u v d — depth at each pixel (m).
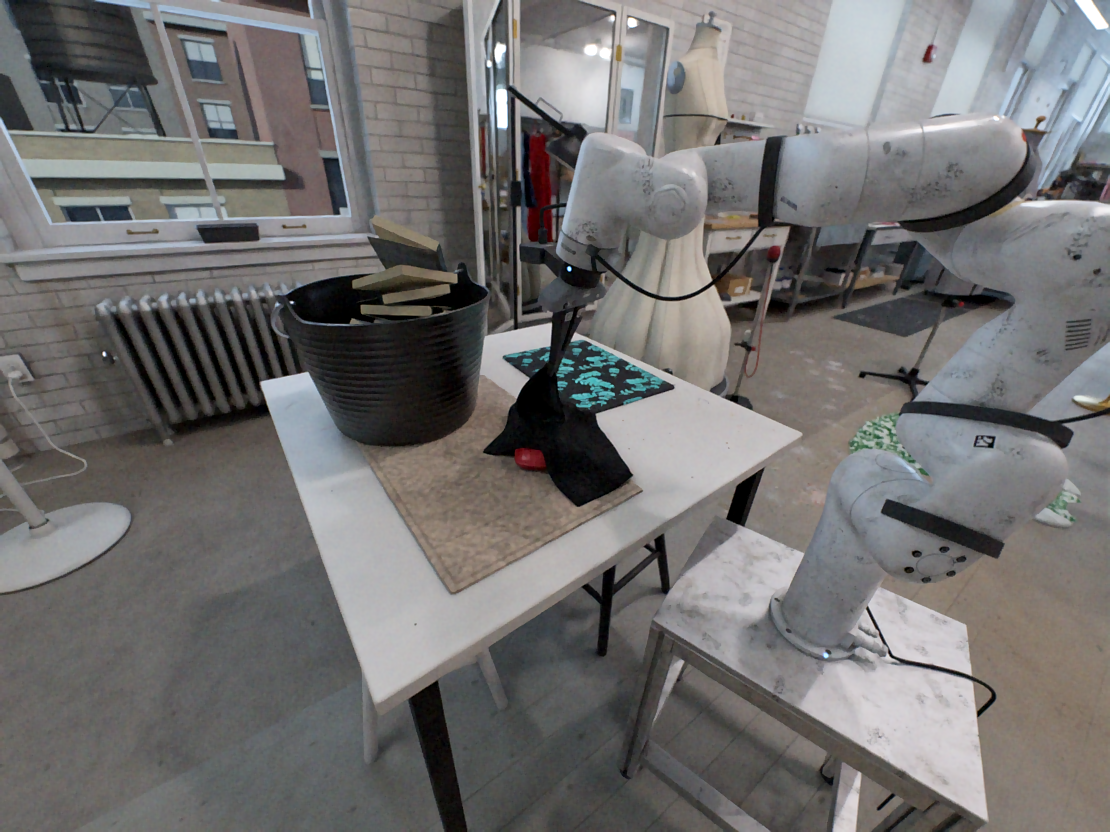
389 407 0.656
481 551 0.524
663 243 1.983
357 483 0.635
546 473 0.665
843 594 0.574
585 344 1.171
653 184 0.426
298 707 1.029
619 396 0.904
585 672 1.128
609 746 0.982
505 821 0.860
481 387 0.919
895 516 0.450
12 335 1.679
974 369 0.434
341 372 0.615
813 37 3.443
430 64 2.082
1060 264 0.352
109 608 1.234
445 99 2.182
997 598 1.371
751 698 0.609
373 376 0.617
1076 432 2.353
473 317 0.667
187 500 1.641
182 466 1.822
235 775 0.907
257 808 0.862
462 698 1.061
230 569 1.371
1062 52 6.587
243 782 0.897
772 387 2.729
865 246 4.211
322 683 1.079
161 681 1.066
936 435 0.439
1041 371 0.401
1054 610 1.336
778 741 1.001
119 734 0.962
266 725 0.992
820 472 1.944
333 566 0.502
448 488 0.625
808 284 4.319
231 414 2.211
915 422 0.471
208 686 1.061
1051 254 0.354
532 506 0.598
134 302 1.763
